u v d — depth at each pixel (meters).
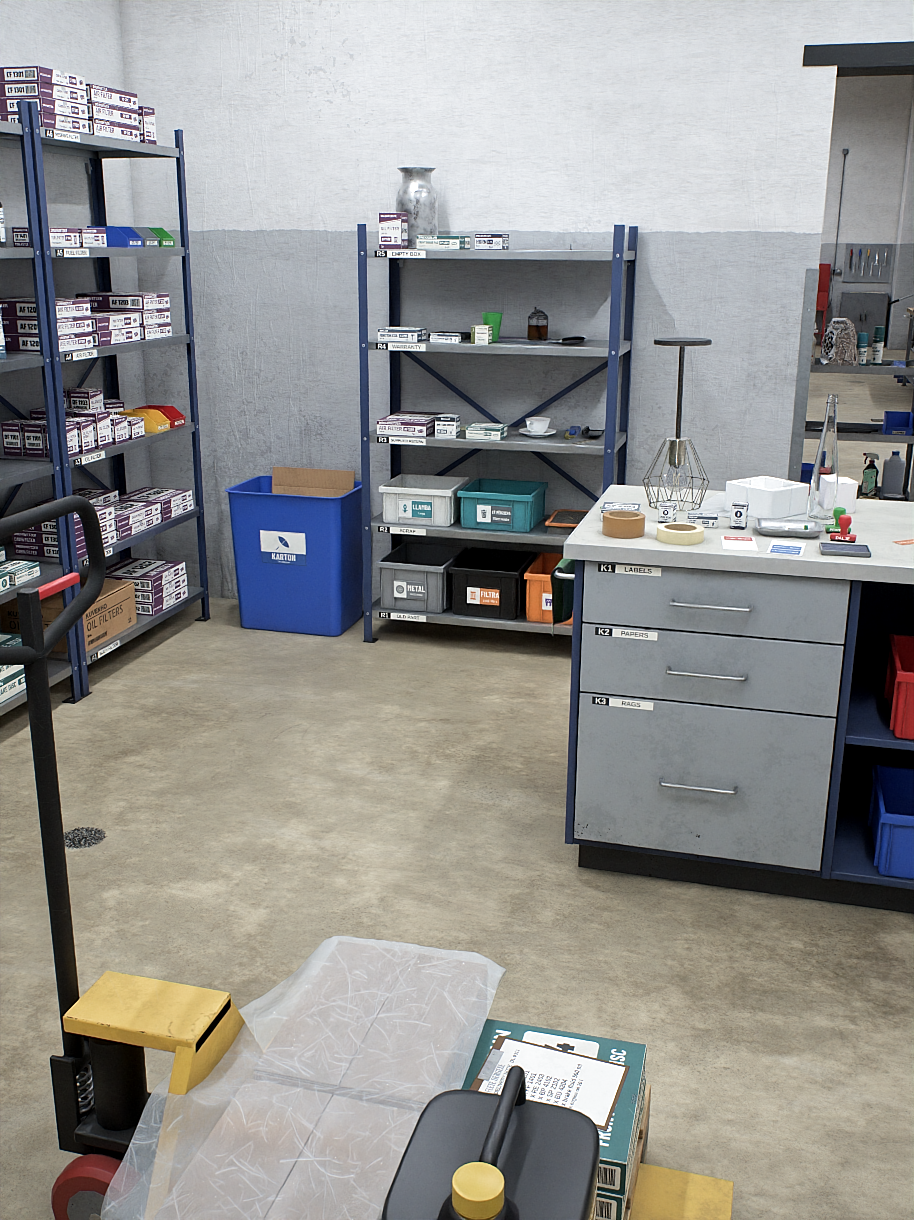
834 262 19.760
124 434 4.494
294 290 5.063
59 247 4.004
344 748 3.924
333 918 2.936
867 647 3.452
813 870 2.964
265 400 5.238
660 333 4.712
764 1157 2.176
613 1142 1.842
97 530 1.872
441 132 4.722
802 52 4.308
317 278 5.022
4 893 3.038
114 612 4.568
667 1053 2.454
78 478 4.927
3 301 4.057
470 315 4.893
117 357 5.135
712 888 3.085
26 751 3.884
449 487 5.024
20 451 4.188
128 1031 1.828
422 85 4.692
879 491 7.432
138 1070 1.922
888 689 3.047
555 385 4.880
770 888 3.056
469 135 4.697
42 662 1.752
